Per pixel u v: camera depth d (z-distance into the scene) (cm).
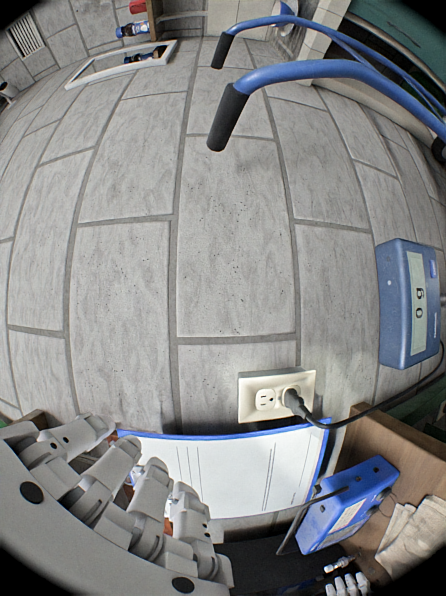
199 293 29.1
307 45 22.5
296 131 34.1
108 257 28.6
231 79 35.3
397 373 30.5
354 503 10.8
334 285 30.8
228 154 31.9
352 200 33.1
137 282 28.6
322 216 32.0
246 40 41.2
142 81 33.5
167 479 6.1
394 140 38.9
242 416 23.4
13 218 27.5
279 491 20.7
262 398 23.7
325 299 30.5
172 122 32.0
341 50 35.6
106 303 27.9
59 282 27.4
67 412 25.2
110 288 28.2
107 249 28.7
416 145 41.2
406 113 37.1
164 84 33.6
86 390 26.1
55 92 32.1
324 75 10.7
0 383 23.5
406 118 36.0
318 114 35.8
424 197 36.9
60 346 26.5
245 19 29.2
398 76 33.9
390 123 40.5
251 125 33.2
